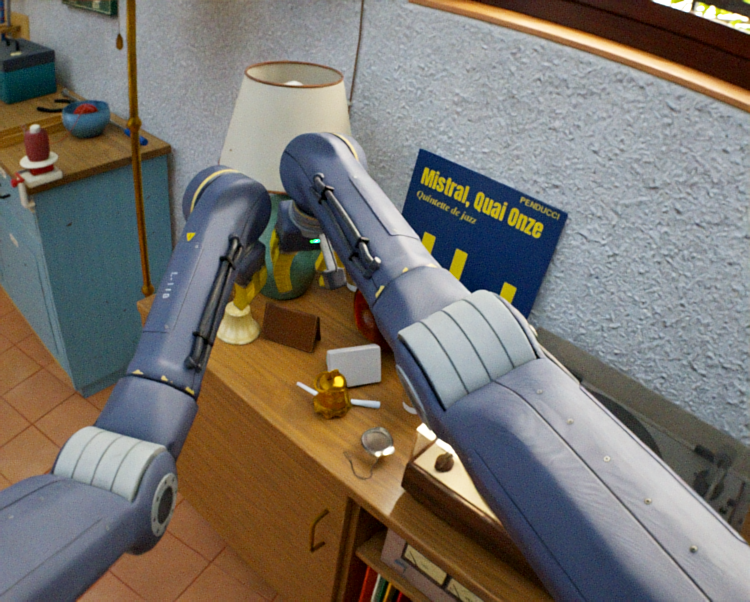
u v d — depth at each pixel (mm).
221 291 617
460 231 1085
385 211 594
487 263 1064
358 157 693
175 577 1431
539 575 310
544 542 294
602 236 924
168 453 508
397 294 513
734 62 795
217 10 1340
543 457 318
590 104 852
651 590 231
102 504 404
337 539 935
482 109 984
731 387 854
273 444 950
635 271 906
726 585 216
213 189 640
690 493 283
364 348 990
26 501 346
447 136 1054
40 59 1891
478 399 393
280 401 956
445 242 1111
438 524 797
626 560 248
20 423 1754
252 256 759
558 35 841
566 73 857
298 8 1168
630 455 301
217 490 1222
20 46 1952
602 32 925
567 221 958
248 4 1261
